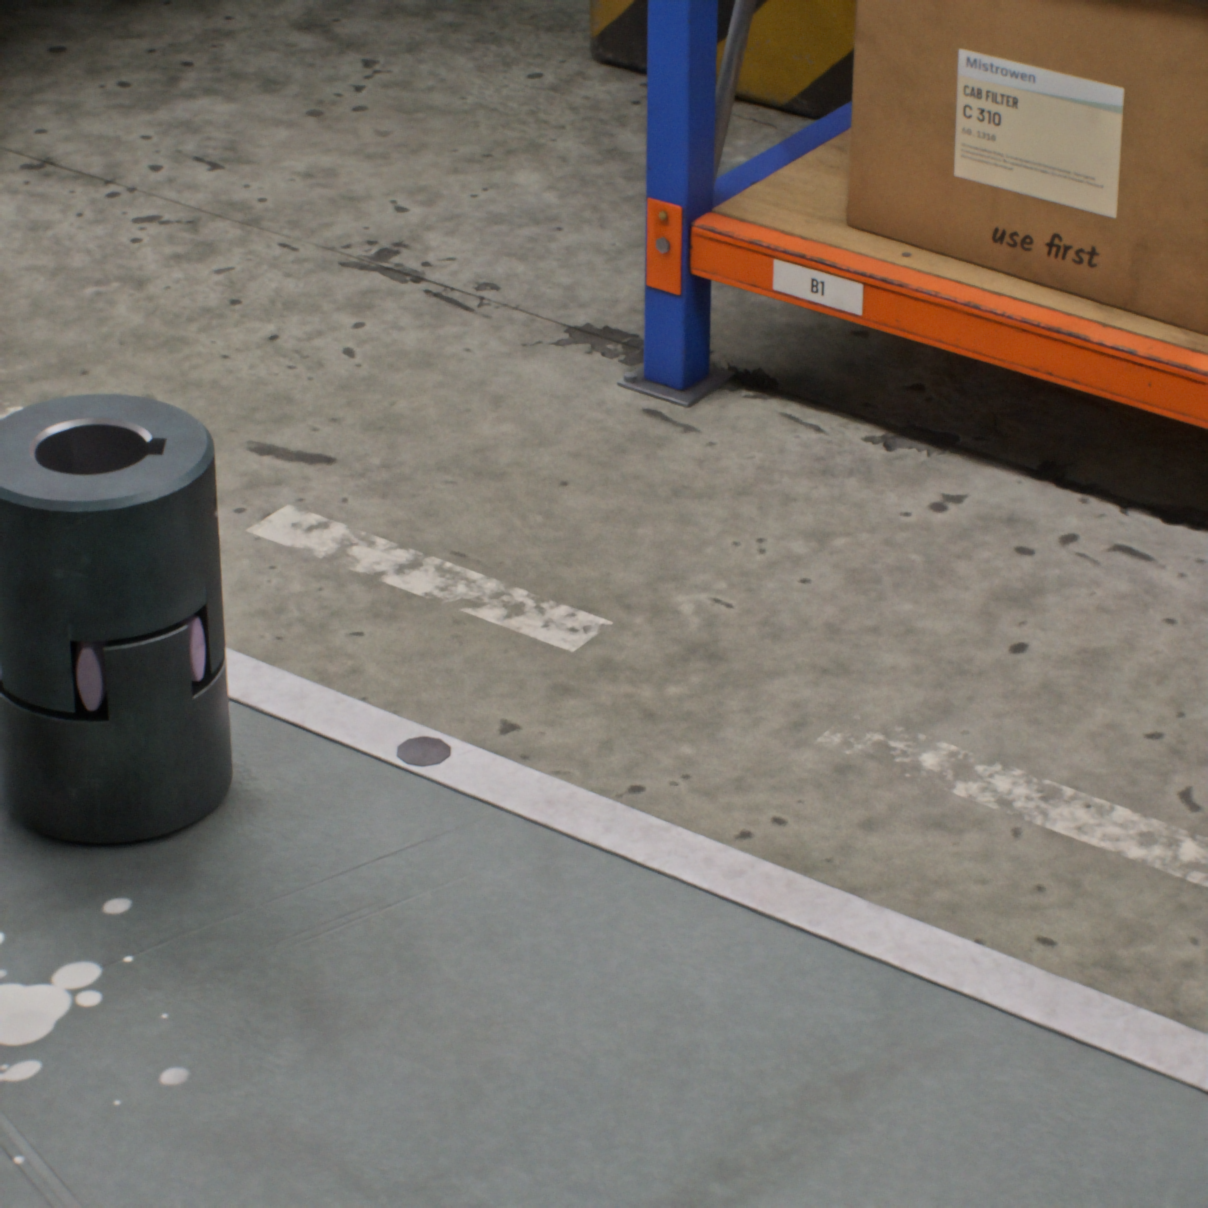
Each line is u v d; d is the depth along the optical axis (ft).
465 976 1.828
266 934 1.859
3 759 1.938
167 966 1.833
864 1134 1.715
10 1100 1.733
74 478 1.846
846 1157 1.700
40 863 1.916
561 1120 1.723
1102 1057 1.771
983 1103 1.737
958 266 8.580
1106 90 8.134
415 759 2.005
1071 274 8.412
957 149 8.469
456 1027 1.789
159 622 1.871
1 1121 1.718
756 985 1.823
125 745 1.897
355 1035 1.782
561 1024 1.792
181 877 1.905
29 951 1.843
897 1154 1.702
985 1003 1.809
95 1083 1.745
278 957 1.841
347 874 1.909
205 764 1.938
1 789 1.960
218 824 1.951
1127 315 8.342
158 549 1.849
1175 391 8.153
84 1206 1.662
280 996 1.811
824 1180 1.684
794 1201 1.670
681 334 8.959
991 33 8.274
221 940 1.854
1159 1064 1.761
